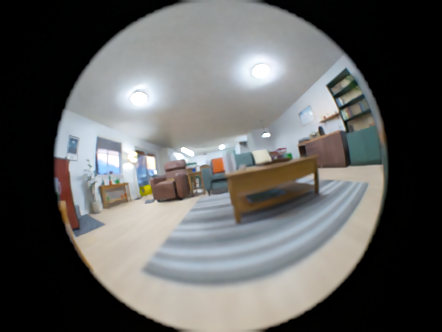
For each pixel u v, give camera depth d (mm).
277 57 1074
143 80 1169
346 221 246
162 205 1834
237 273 314
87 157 1031
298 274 180
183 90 1929
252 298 148
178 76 1459
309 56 688
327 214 454
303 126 2832
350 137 896
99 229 478
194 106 2715
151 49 591
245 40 783
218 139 6720
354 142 802
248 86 2138
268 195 1088
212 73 1597
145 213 1351
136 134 3135
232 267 362
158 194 2042
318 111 1911
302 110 2591
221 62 1321
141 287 130
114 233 557
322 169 1864
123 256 306
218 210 1262
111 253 258
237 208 863
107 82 593
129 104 1581
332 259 119
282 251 374
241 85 2091
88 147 1054
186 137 5142
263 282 222
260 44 831
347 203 371
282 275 220
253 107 3276
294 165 879
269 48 885
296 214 683
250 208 885
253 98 2712
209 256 473
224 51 1051
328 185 901
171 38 544
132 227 808
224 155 1194
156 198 2102
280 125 4348
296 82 1743
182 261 422
